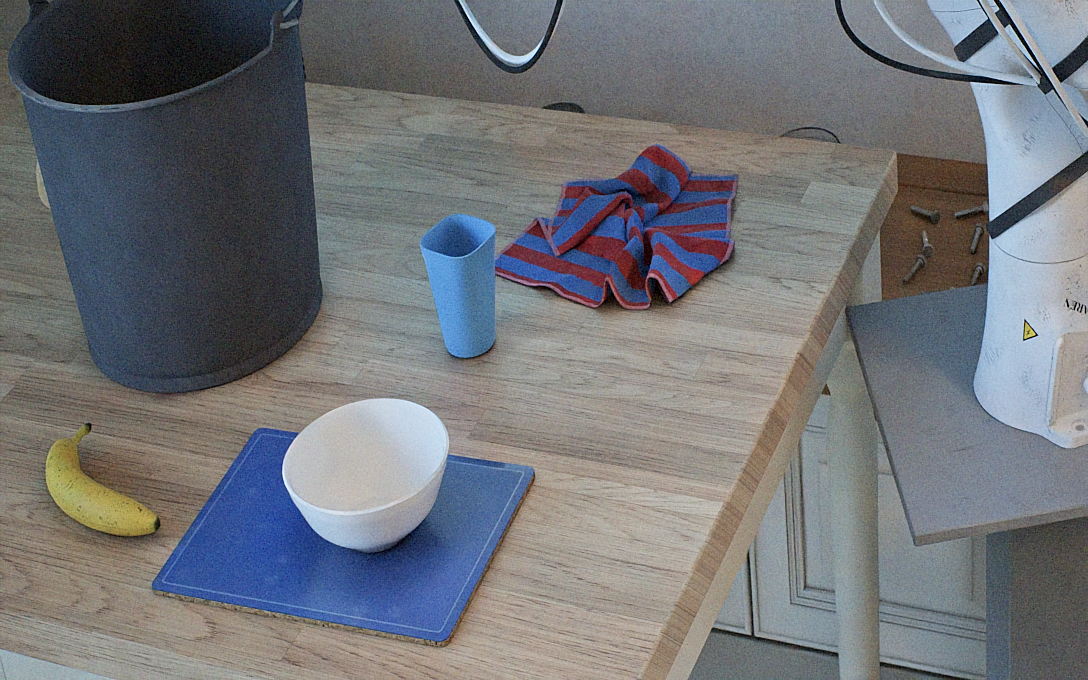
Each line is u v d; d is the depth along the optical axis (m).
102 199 2.046
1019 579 2.136
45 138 2.055
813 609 2.798
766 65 3.012
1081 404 2.038
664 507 1.917
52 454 2.024
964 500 1.983
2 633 1.926
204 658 1.832
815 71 2.985
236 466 2.027
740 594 2.841
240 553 1.925
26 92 2.034
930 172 2.933
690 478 1.945
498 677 1.773
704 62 3.050
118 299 2.102
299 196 2.143
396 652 1.810
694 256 2.199
